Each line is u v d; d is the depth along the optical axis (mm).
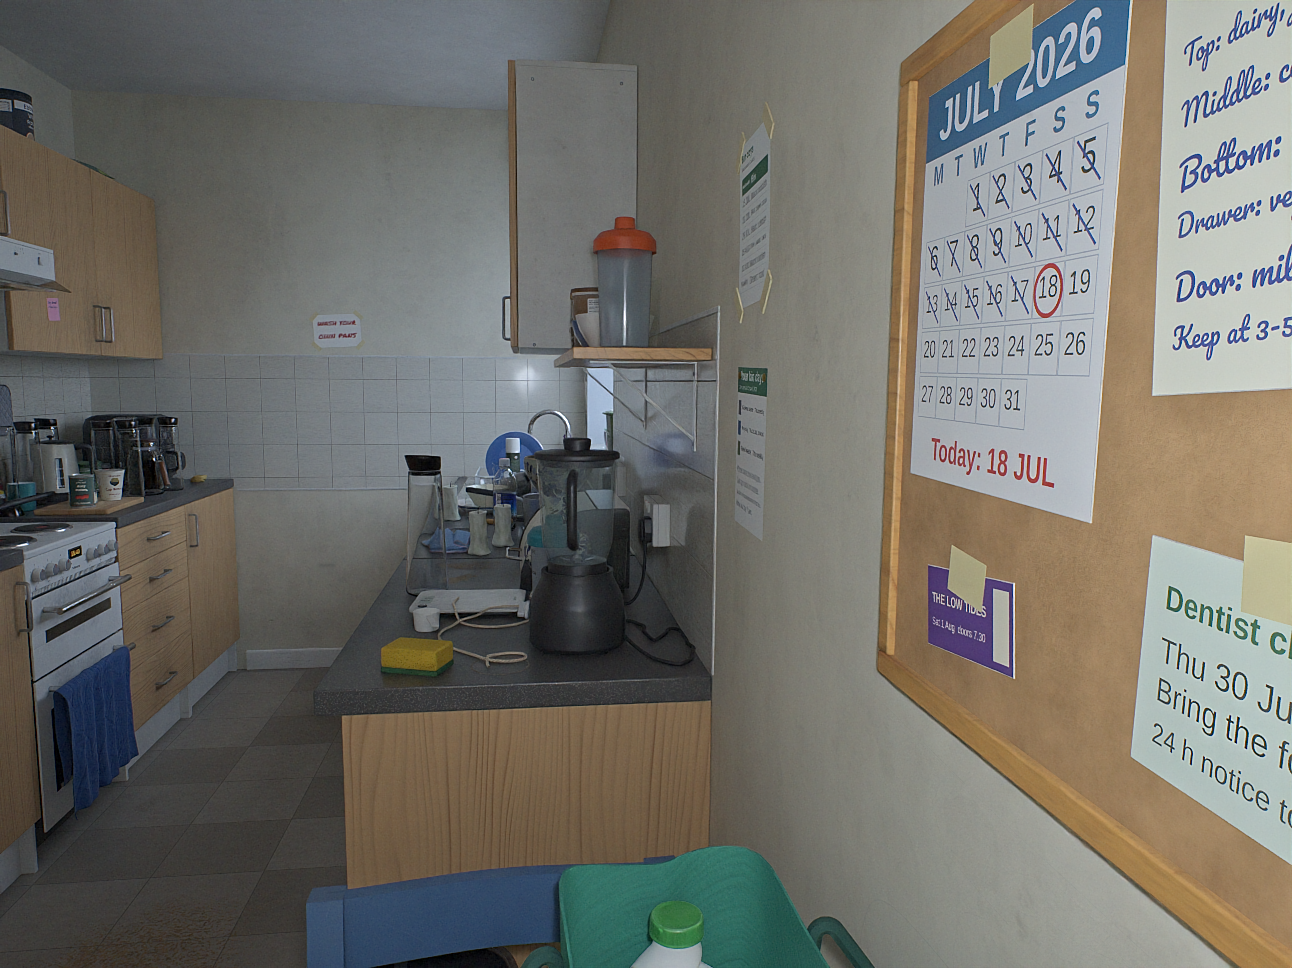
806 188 916
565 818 1393
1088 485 444
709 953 755
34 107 3577
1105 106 428
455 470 4268
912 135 638
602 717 1382
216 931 2227
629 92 2235
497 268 4184
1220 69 358
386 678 1377
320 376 4137
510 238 2240
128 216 3685
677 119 1674
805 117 918
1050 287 474
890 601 678
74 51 3408
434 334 4182
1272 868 337
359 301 4121
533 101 2208
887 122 712
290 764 3196
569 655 1499
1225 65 355
